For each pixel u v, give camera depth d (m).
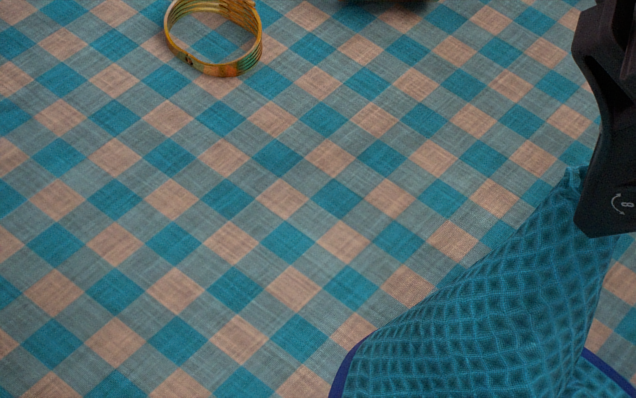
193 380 0.589
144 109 0.705
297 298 0.630
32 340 0.593
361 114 0.725
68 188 0.659
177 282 0.627
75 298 0.612
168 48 0.742
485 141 0.724
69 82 0.712
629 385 0.618
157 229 0.648
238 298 0.625
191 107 0.711
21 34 0.733
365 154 0.704
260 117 0.713
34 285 0.614
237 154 0.691
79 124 0.691
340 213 0.672
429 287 0.646
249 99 0.722
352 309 0.630
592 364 0.623
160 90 0.717
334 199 0.678
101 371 0.586
